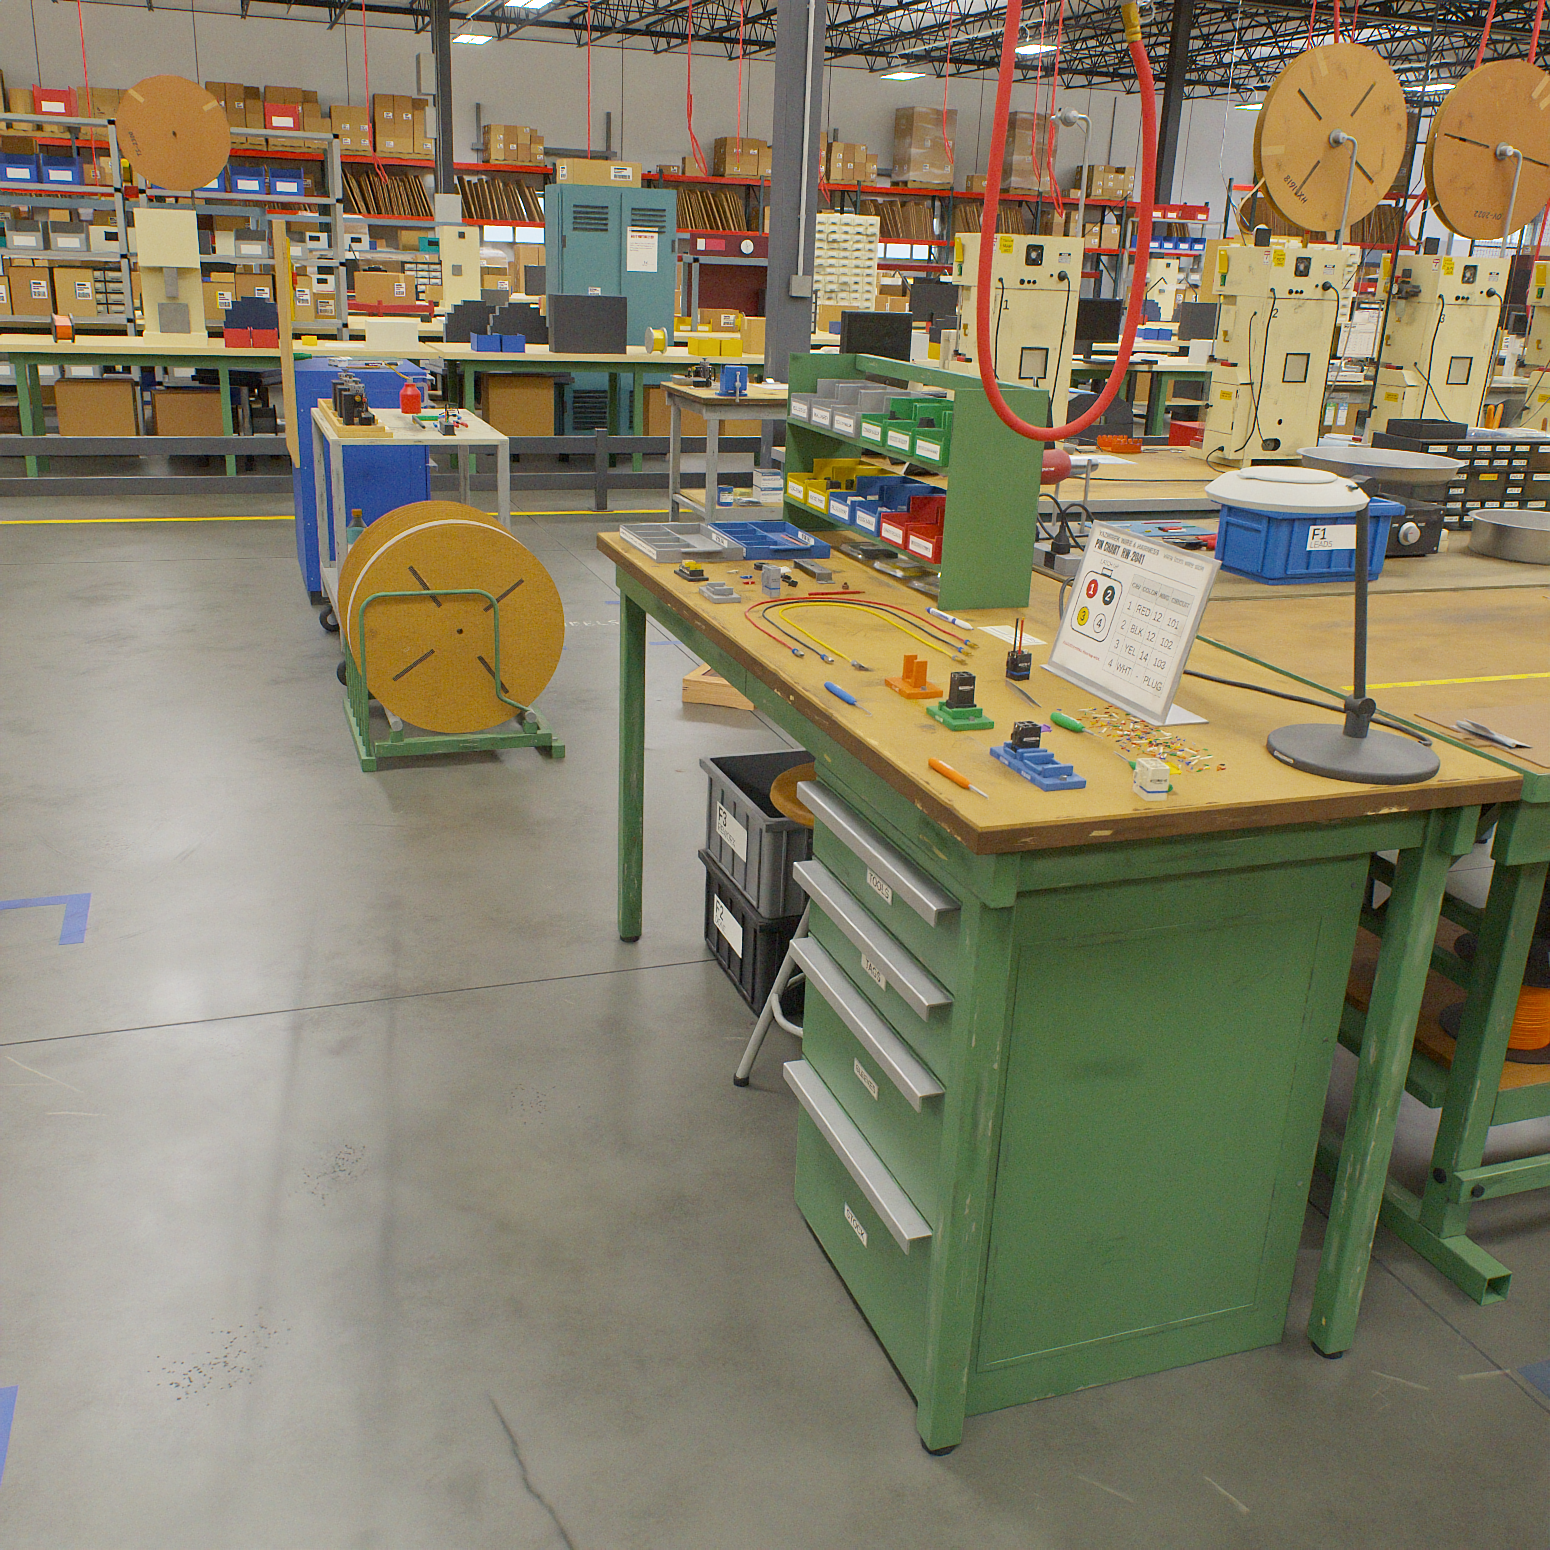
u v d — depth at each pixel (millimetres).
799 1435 1957
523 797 4141
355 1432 1931
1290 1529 1844
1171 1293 2053
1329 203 5312
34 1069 2720
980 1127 1776
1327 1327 2116
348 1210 2367
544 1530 1796
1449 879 3852
